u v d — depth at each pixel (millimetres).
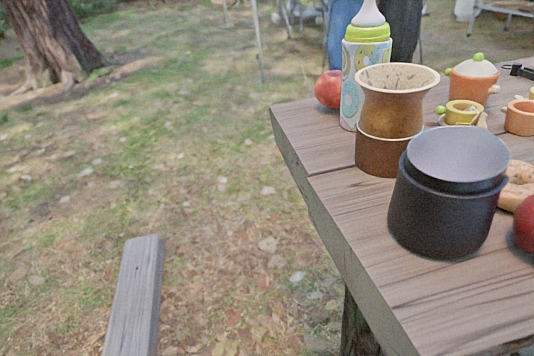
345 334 793
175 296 1231
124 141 2345
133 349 988
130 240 1376
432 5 5438
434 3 5567
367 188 428
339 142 532
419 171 296
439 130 340
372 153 431
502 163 300
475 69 531
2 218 1727
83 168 2080
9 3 3232
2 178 2072
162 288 1265
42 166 2155
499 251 327
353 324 705
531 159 447
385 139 411
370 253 340
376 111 404
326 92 588
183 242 1462
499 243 335
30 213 1740
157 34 5587
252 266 1313
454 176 362
